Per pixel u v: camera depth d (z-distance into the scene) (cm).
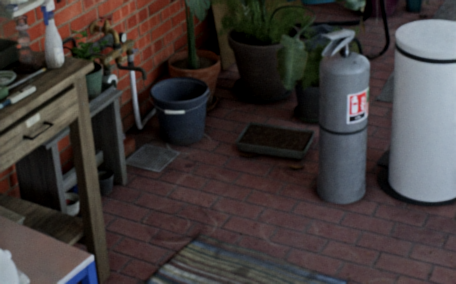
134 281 299.3
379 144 371.5
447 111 303.8
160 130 396.6
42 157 319.6
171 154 383.3
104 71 363.0
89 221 287.7
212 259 305.4
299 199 337.8
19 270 195.3
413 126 312.6
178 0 432.7
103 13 376.5
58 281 190.0
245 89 429.6
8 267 186.8
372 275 286.2
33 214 305.0
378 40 484.0
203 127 393.2
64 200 326.4
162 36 424.8
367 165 355.9
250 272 295.7
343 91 311.0
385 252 297.7
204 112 389.3
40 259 198.7
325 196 333.8
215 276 296.1
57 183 320.9
